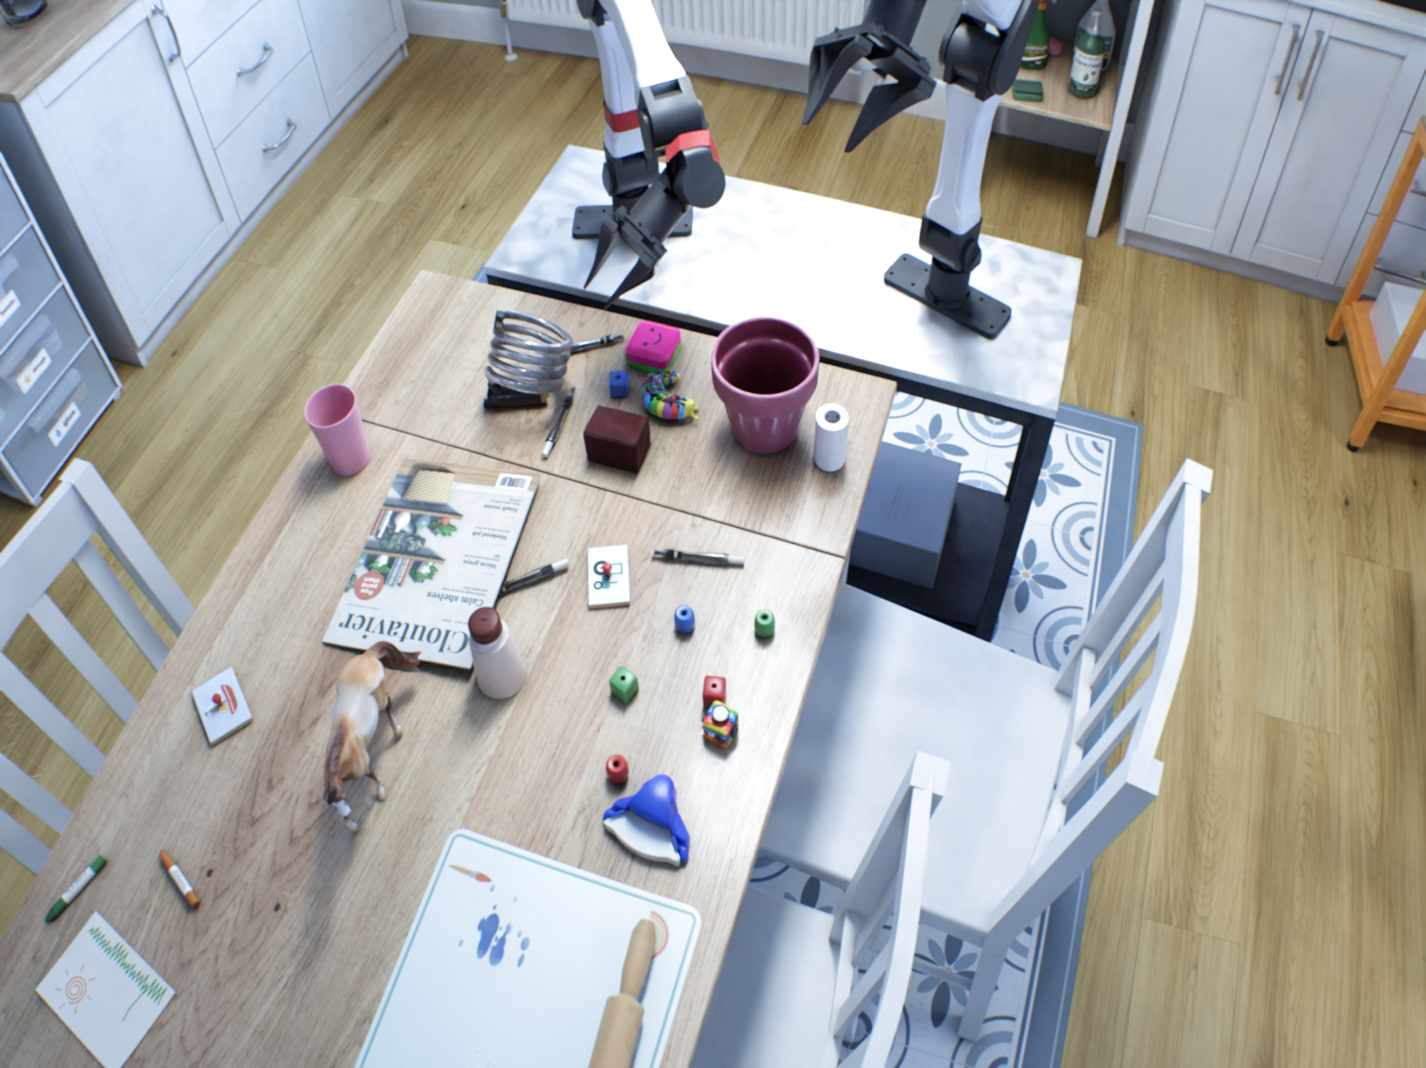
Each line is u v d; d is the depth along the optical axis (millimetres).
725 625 1287
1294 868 1831
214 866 1118
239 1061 996
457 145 3187
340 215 3011
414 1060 999
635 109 1526
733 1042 1284
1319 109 2332
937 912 1372
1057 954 1770
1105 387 2532
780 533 1363
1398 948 1727
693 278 1634
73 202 2287
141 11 2331
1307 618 2139
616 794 1165
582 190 1773
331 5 3037
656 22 1328
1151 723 1005
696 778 1174
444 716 1225
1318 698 2029
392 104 3346
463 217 2975
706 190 1280
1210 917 1790
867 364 1529
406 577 1326
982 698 1550
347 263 2881
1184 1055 1656
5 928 1811
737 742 1198
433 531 1366
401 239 2931
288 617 1308
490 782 1176
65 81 2171
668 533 1367
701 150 1265
